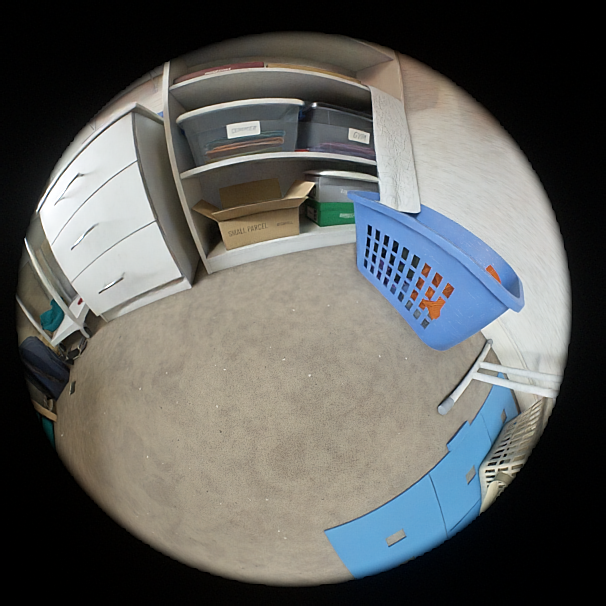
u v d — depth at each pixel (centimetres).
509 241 15.7
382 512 10.2
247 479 18.2
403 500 10.9
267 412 27.8
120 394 25.6
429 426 21.1
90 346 34.9
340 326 40.6
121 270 34.6
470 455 11.0
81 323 30.3
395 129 27.5
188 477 16.3
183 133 24.2
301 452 22.3
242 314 44.7
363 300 46.3
